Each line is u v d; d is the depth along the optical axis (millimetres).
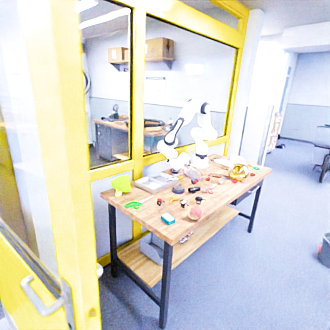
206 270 1906
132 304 1576
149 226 1206
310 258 2103
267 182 3857
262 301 1645
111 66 4595
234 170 1844
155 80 3787
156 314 1514
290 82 7111
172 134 1670
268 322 1497
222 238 2332
